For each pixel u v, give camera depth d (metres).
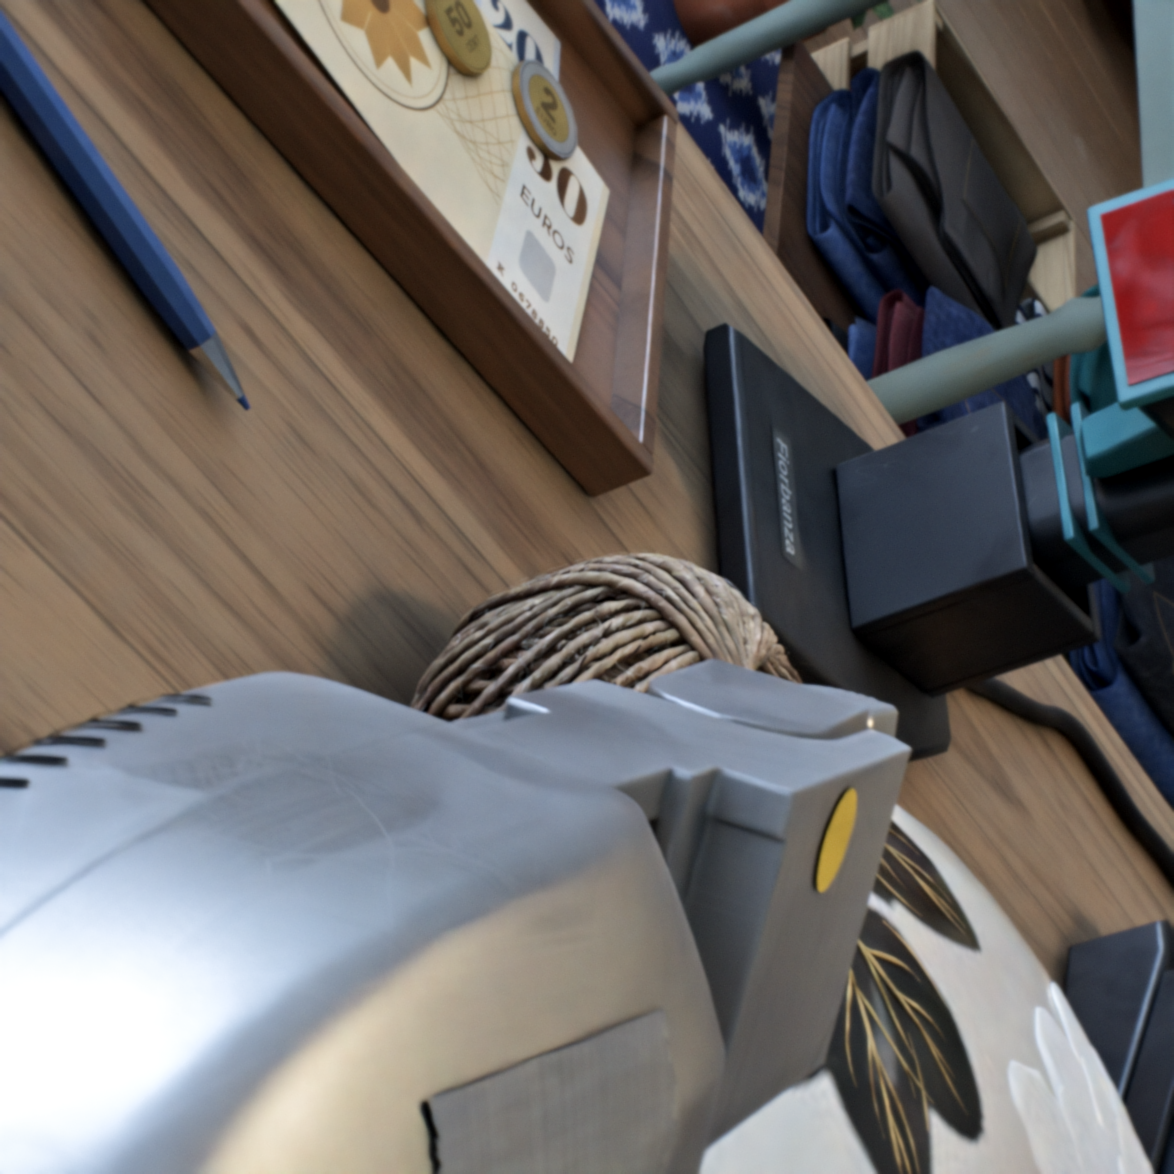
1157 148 2.537
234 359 0.557
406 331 0.620
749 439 0.728
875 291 2.968
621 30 3.198
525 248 0.661
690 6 3.346
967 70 3.568
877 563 0.747
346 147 0.594
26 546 0.482
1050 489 0.732
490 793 0.155
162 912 0.132
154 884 0.134
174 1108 0.122
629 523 0.685
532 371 0.639
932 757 0.804
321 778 0.151
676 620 0.534
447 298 0.624
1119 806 0.921
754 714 0.216
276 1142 0.124
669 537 0.701
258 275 0.575
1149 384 0.654
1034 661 0.760
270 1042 0.126
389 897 0.138
